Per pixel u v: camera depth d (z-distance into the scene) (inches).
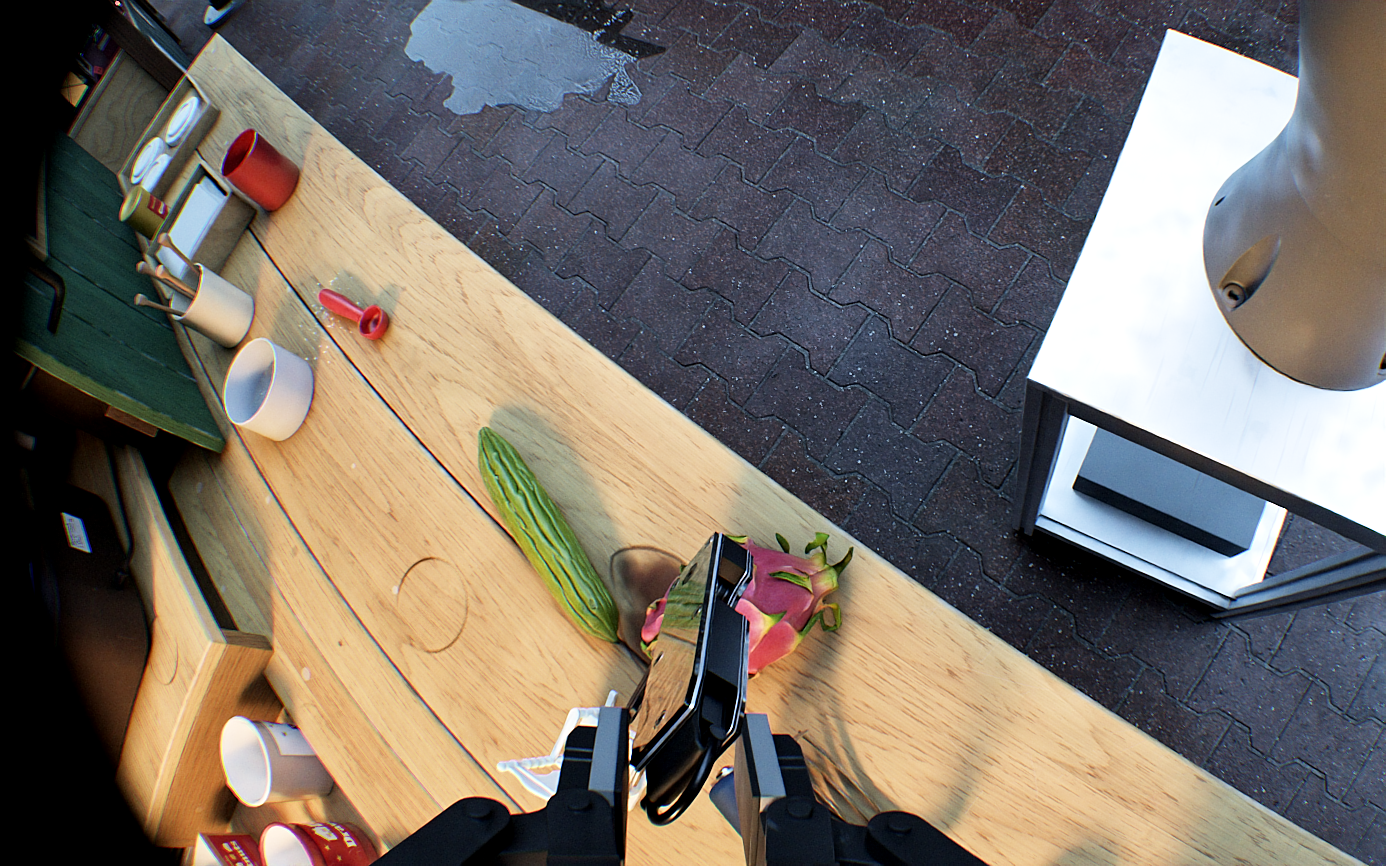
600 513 21.13
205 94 34.03
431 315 24.74
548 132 77.01
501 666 20.17
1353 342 21.36
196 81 35.74
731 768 13.55
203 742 19.62
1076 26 68.78
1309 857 14.38
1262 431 23.54
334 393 24.66
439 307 24.77
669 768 6.21
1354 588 28.21
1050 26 69.30
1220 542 43.63
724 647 7.48
